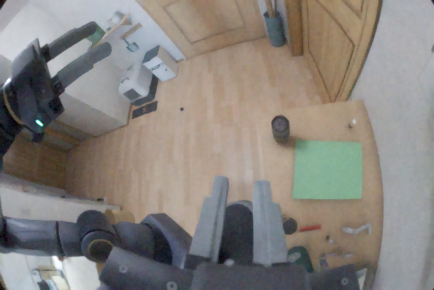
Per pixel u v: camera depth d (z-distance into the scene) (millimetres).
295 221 411
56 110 117
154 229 401
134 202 1727
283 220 434
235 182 1377
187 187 1525
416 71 116
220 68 1761
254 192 127
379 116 329
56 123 1933
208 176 1478
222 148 1499
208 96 1709
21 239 103
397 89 209
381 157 341
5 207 351
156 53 1599
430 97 66
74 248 208
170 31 1525
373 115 366
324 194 399
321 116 466
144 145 1876
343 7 383
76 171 2582
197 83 1819
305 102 1320
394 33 137
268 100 1455
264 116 540
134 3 1077
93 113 1690
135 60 1903
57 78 101
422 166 141
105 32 1278
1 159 58
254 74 1581
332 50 721
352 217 350
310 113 483
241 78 1623
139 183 1763
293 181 454
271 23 1260
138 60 1818
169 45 1761
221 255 947
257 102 1490
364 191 353
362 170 372
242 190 1337
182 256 372
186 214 1457
